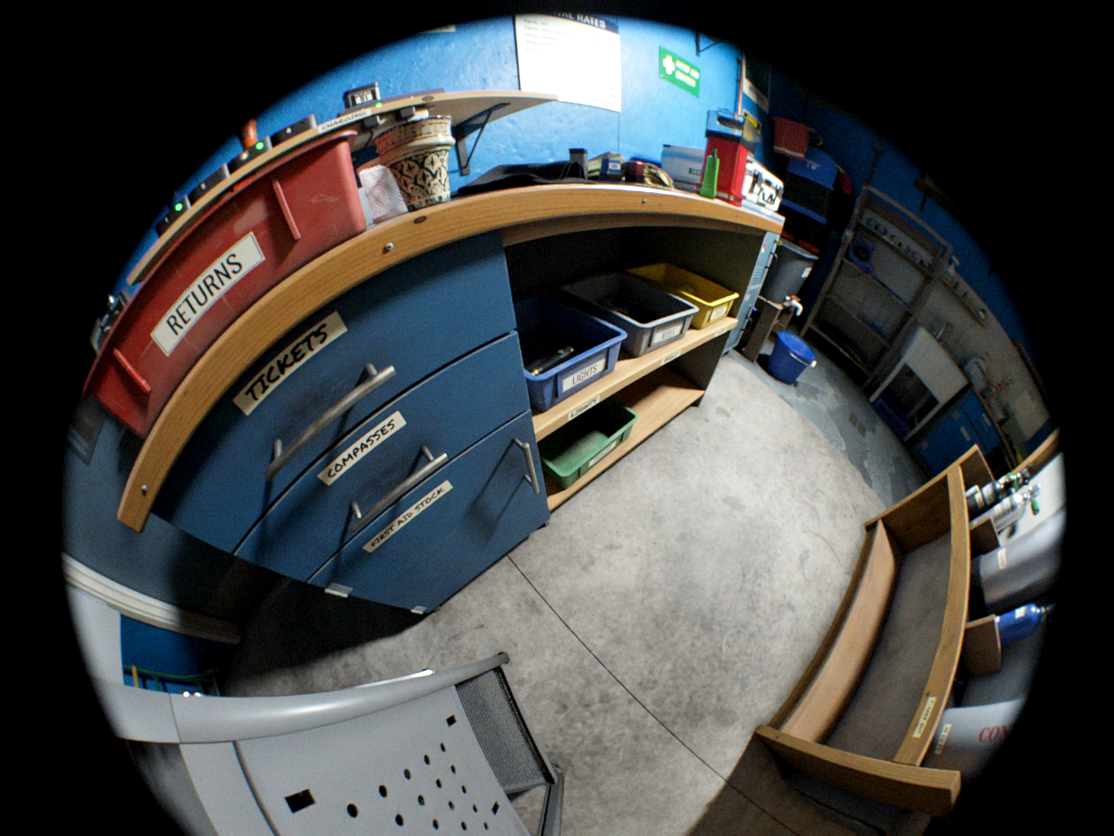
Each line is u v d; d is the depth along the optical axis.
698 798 0.552
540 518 0.848
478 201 0.144
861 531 0.911
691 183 0.474
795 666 0.720
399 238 0.136
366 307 0.179
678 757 0.639
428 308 0.224
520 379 0.395
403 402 0.290
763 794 0.505
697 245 0.639
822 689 0.572
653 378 1.151
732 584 0.876
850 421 1.212
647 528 0.977
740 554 0.919
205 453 0.125
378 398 0.262
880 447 1.127
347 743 0.122
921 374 0.742
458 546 0.631
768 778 0.536
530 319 0.665
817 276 1.267
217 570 0.596
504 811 0.236
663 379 1.148
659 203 0.226
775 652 0.756
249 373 0.129
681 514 0.994
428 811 0.138
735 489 1.029
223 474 0.154
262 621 0.821
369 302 0.177
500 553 0.834
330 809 0.065
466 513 0.559
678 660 0.785
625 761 0.650
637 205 0.219
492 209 0.158
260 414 0.162
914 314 0.570
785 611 0.814
